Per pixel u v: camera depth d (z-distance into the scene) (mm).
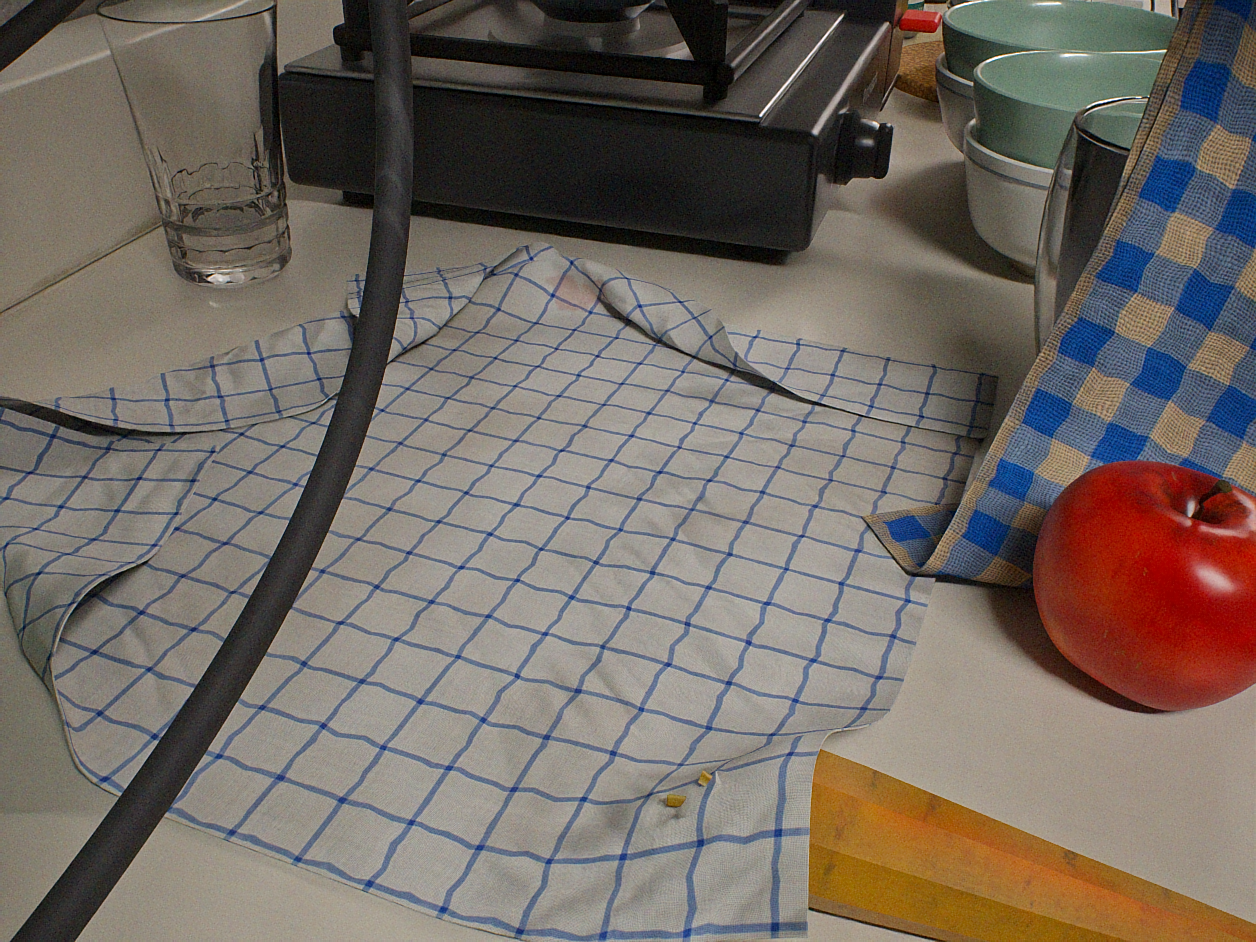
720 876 248
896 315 535
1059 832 288
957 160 724
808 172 538
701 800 262
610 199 574
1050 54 582
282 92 599
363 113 591
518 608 354
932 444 437
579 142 564
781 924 236
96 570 342
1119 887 245
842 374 478
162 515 389
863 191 674
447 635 343
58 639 307
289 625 345
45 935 105
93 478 407
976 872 245
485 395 463
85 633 341
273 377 468
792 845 244
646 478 414
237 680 126
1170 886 275
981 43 628
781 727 306
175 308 527
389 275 148
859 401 460
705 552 376
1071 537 312
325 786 294
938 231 623
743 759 269
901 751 309
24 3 575
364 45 594
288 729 310
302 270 565
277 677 327
